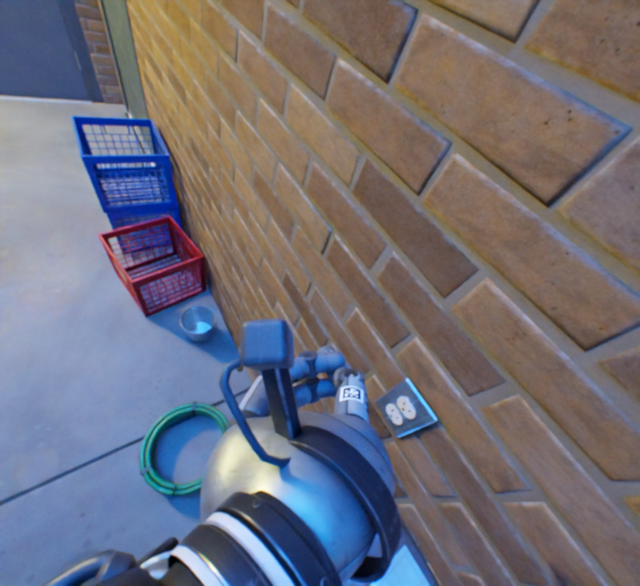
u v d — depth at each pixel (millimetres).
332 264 495
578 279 220
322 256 520
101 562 82
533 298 250
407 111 299
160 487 977
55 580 79
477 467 358
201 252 1458
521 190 236
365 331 471
